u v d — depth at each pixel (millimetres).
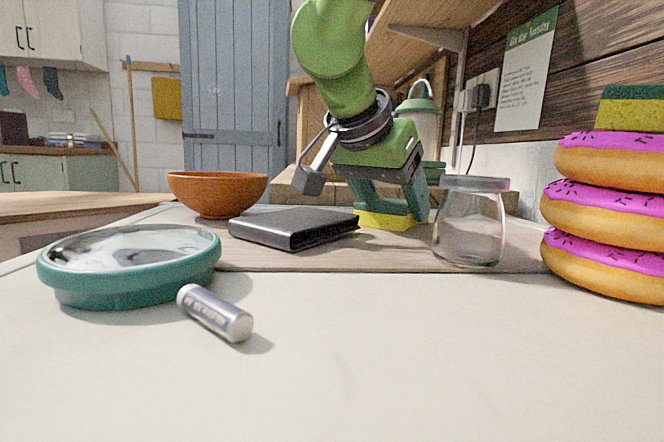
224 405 117
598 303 219
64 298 182
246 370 137
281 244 286
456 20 860
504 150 750
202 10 2073
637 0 457
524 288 240
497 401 125
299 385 129
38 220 849
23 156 2045
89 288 170
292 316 184
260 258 270
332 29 269
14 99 2495
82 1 2207
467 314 195
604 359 155
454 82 1005
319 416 114
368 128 321
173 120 2640
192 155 2221
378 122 321
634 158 197
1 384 123
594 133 222
